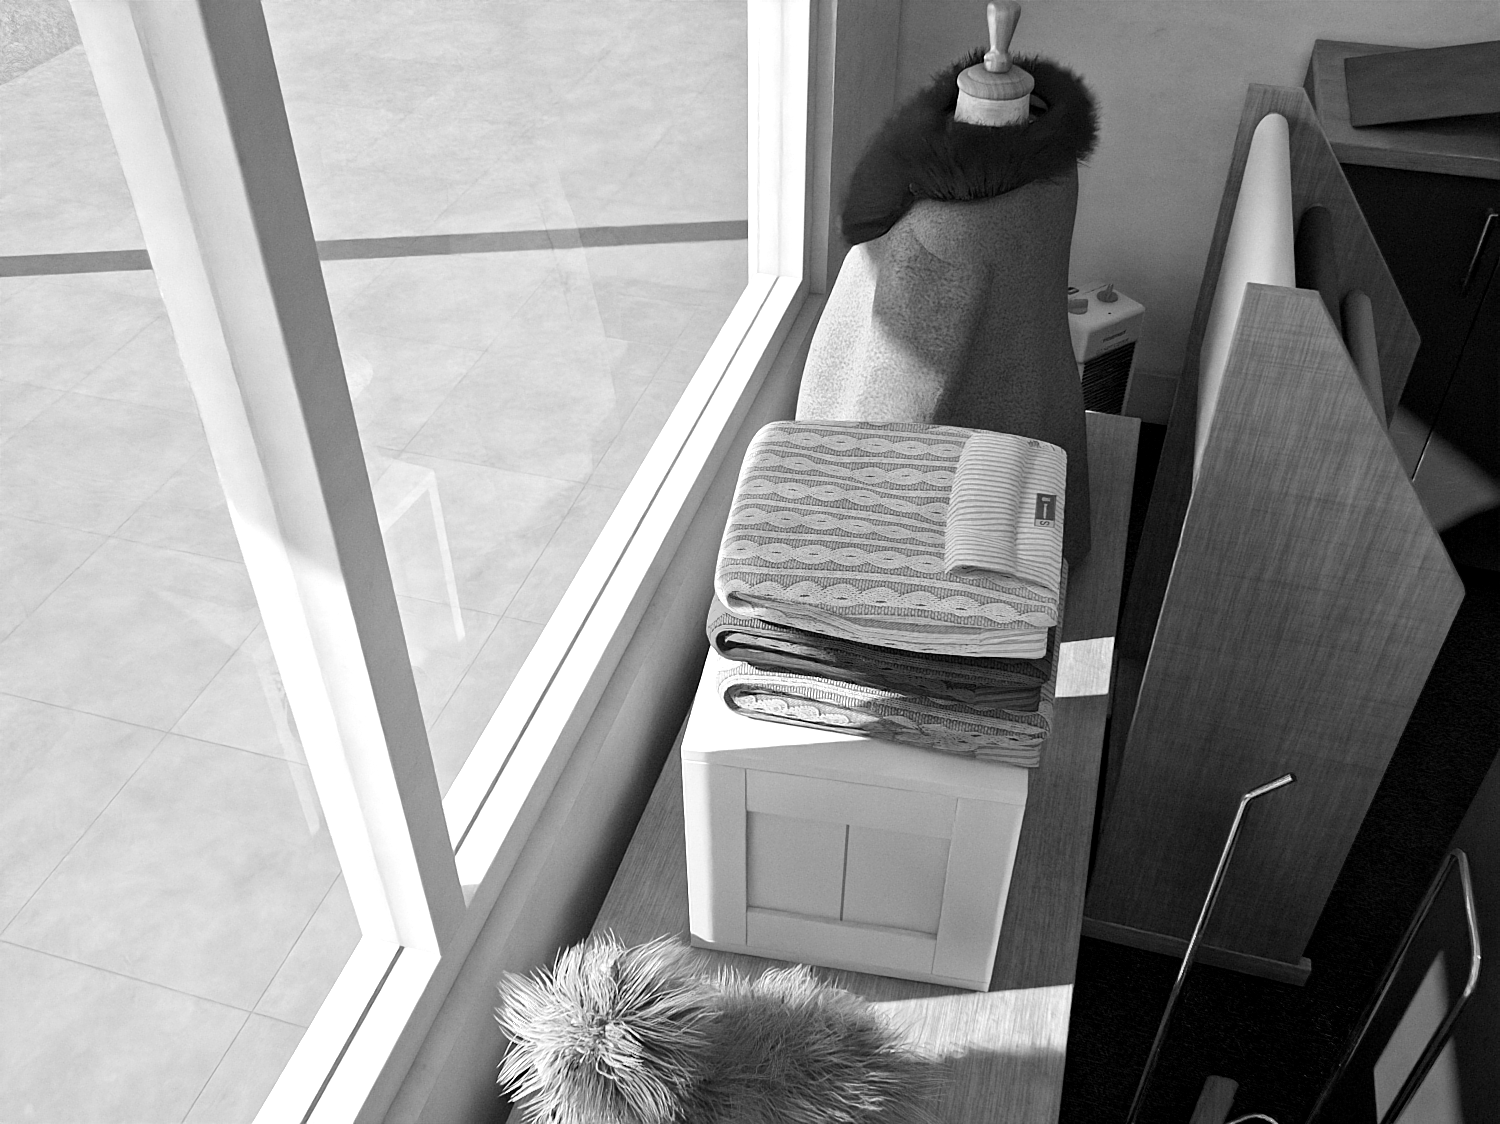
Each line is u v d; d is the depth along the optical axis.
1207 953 2.036
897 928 1.481
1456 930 1.513
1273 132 1.739
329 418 0.977
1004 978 1.527
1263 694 1.699
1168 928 2.028
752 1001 1.272
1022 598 1.222
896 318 1.657
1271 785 1.183
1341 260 1.907
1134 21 2.641
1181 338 3.026
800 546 1.270
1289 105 1.798
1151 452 3.074
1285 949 1.984
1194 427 2.136
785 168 2.324
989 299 1.668
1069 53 2.713
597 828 1.708
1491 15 2.462
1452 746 2.389
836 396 1.878
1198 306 2.009
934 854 1.389
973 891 1.403
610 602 1.778
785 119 2.269
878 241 1.727
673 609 1.874
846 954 1.515
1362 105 2.294
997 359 1.735
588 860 1.695
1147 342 3.056
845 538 1.277
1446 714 2.448
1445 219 2.242
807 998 1.246
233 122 0.813
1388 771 2.345
